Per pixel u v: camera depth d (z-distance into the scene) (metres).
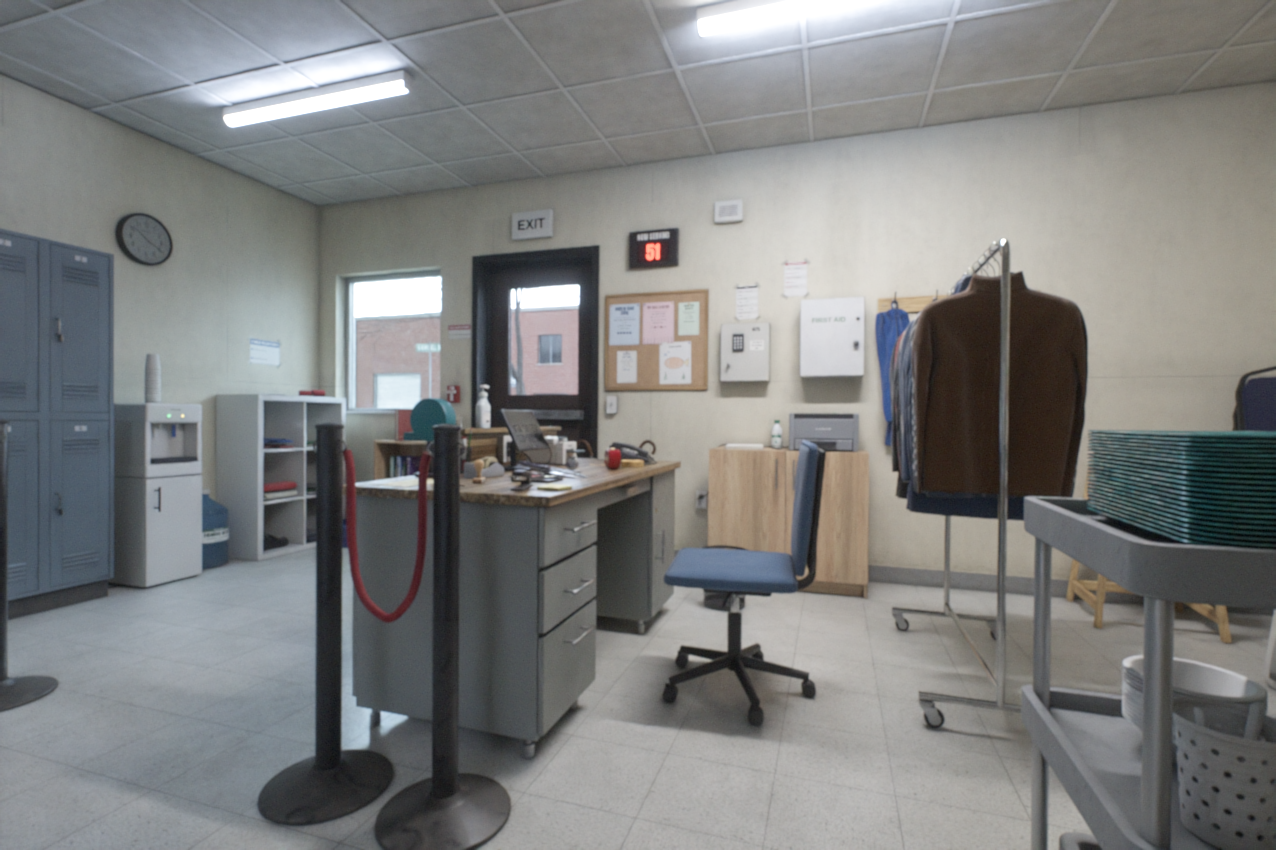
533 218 4.358
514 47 2.856
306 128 3.675
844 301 3.600
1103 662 2.479
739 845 1.396
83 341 3.131
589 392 4.458
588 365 4.459
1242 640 2.744
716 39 2.784
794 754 1.778
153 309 3.813
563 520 1.814
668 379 4.084
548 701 1.729
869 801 1.561
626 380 4.178
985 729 1.931
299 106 3.263
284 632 2.748
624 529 2.761
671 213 4.084
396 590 1.851
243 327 4.395
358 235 4.903
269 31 2.752
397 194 4.752
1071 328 1.895
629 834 1.430
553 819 1.481
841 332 3.606
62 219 3.359
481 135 3.748
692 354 4.033
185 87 3.217
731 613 2.211
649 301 4.125
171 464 3.527
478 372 4.563
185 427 3.705
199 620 2.900
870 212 3.692
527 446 2.466
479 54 2.913
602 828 1.450
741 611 3.102
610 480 2.124
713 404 4.000
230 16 2.650
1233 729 0.736
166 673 2.302
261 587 3.467
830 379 3.769
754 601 3.275
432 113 3.471
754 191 3.910
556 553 1.770
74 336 3.094
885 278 3.667
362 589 1.563
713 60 2.942
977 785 1.634
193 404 3.656
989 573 3.500
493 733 1.883
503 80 3.136
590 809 1.520
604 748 1.802
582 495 1.885
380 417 4.843
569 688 1.868
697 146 3.876
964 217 3.532
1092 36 2.731
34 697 2.070
